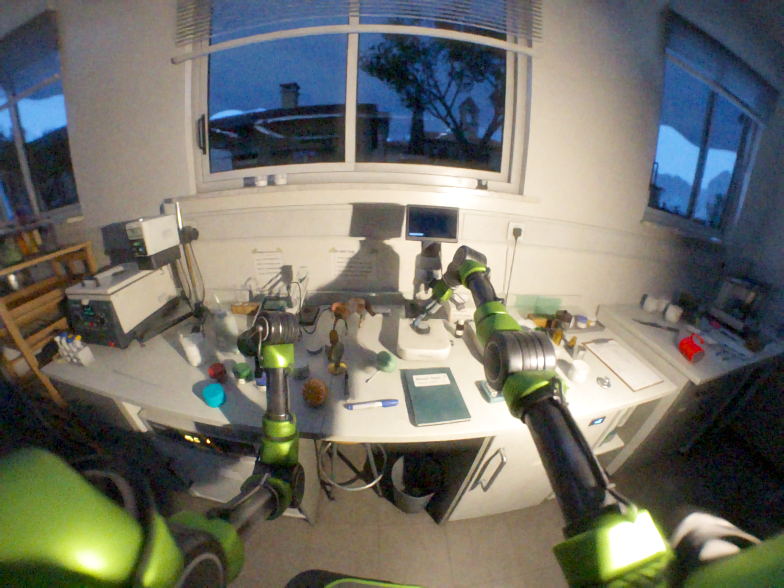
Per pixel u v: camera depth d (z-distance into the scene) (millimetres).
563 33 705
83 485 71
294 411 616
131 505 95
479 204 1063
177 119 838
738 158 901
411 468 1153
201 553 125
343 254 1147
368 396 685
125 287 742
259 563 733
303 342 908
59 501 55
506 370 347
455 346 914
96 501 70
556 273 1205
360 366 803
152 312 897
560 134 917
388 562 806
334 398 671
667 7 532
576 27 683
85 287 661
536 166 985
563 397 274
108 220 999
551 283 1228
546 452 241
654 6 562
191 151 940
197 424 673
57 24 490
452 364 820
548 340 364
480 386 715
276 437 452
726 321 966
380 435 566
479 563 776
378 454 1353
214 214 1001
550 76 805
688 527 79
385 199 1052
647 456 909
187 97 814
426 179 1060
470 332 952
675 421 776
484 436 583
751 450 803
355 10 676
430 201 1058
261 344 479
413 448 1409
